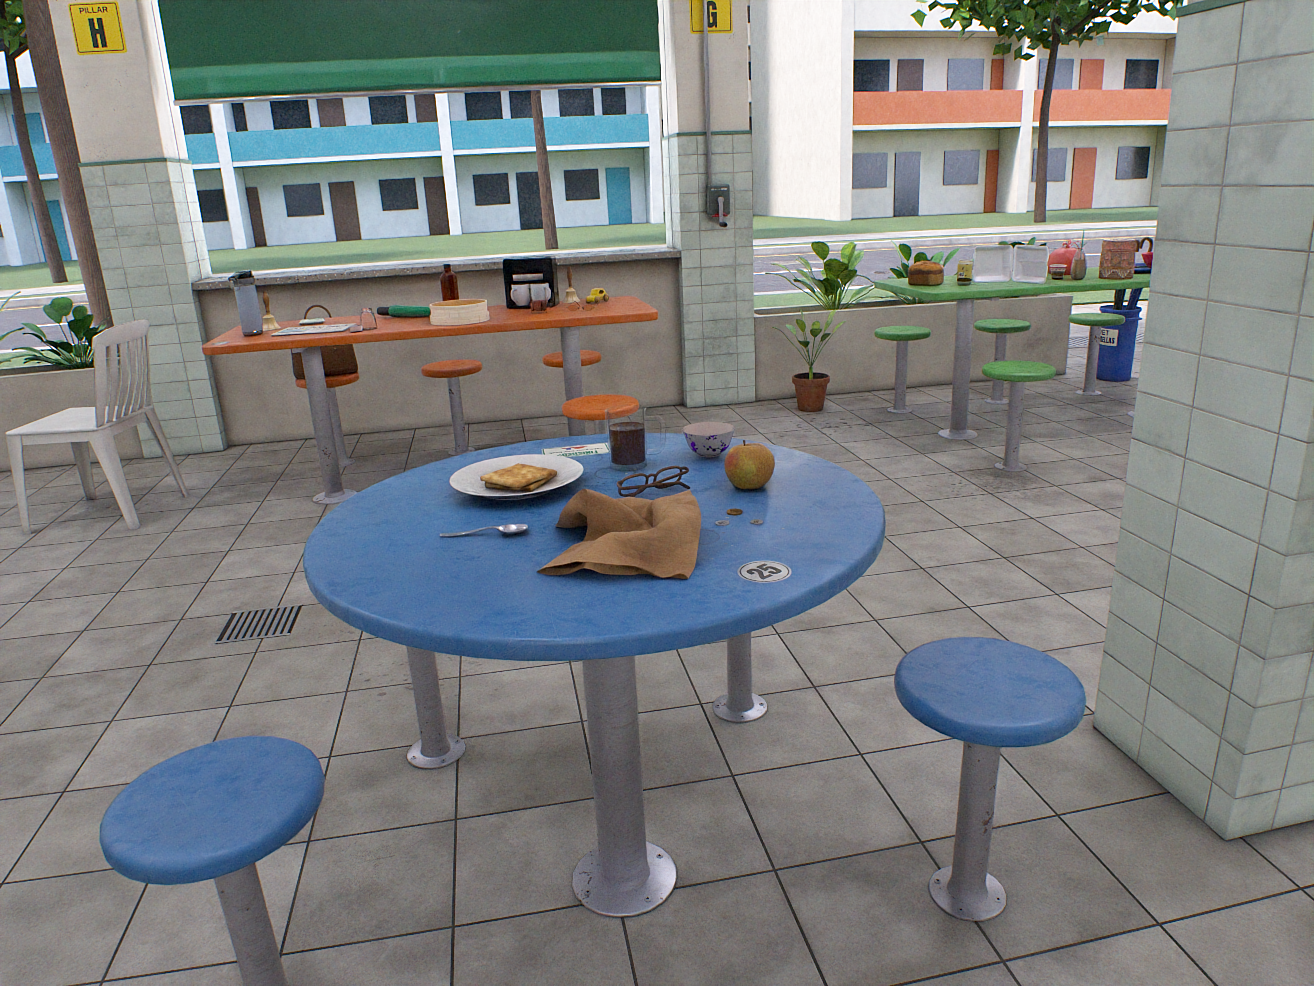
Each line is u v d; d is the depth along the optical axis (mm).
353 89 4488
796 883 1638
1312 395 1393
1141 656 1864
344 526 1391
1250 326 1499
